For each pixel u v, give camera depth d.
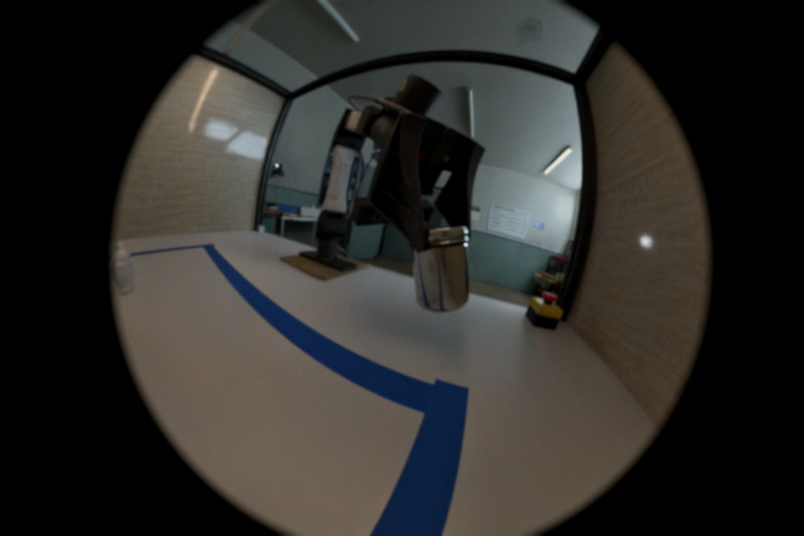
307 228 2.358
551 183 3.211
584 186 0.325
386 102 0.169
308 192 2.173
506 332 0.294
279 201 1.775
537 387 0.152
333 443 0.076
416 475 0.063
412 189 0.139
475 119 2.107
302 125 1.625
